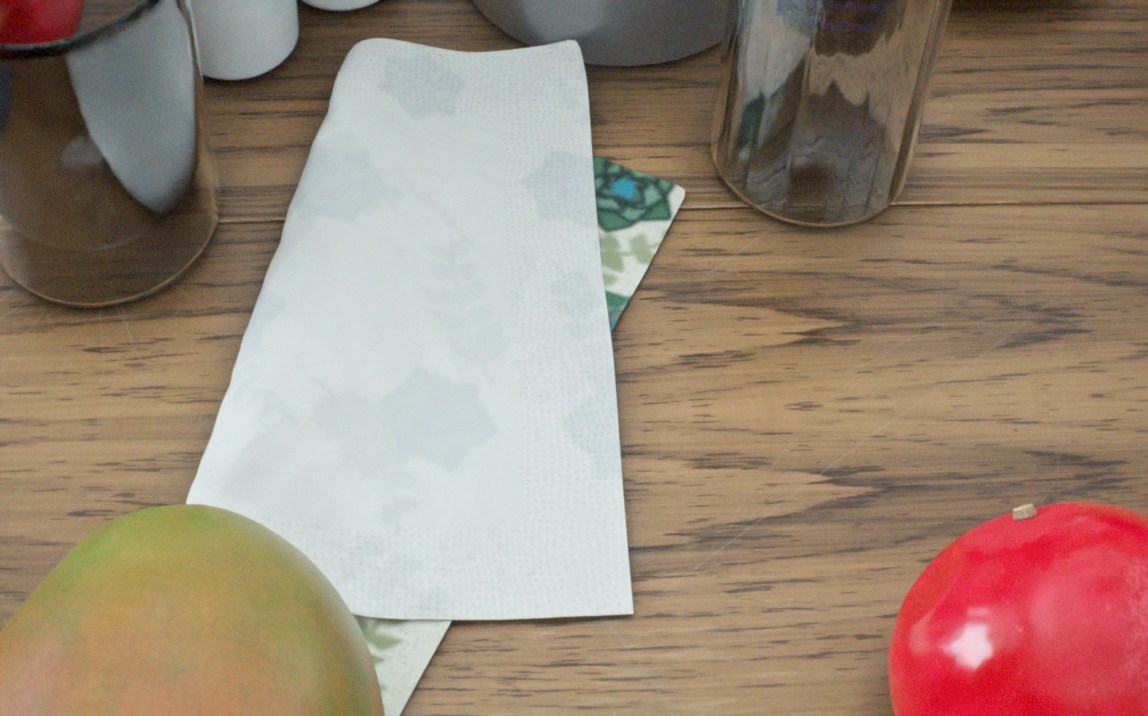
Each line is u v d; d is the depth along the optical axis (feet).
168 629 1.363
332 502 1.777
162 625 1.364
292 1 2.093
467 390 1.867
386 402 1.841
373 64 2.093
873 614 1.750
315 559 1.737
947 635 1.477
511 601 1.738
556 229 2.000
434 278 1.948
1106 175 2.094
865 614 1.749
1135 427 1.887
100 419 1.848
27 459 1.817
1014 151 2.108
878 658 1.722
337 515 1.771
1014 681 1.427
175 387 1.875
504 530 1.779
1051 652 1.419
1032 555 1.469
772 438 1.861
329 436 1.807
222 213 2.011
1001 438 1.871
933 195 2.063
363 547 1.757
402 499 1.794
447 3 2.215
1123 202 2.068
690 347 1.927
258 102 2.110
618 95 2.134
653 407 1.882
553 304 1.936
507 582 1.748
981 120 2.136
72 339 1.903
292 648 1.393
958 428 1.877
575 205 2.016
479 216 2.006
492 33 2.187
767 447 1.854
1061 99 2.162
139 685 1.326
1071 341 1.950
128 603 1.378
